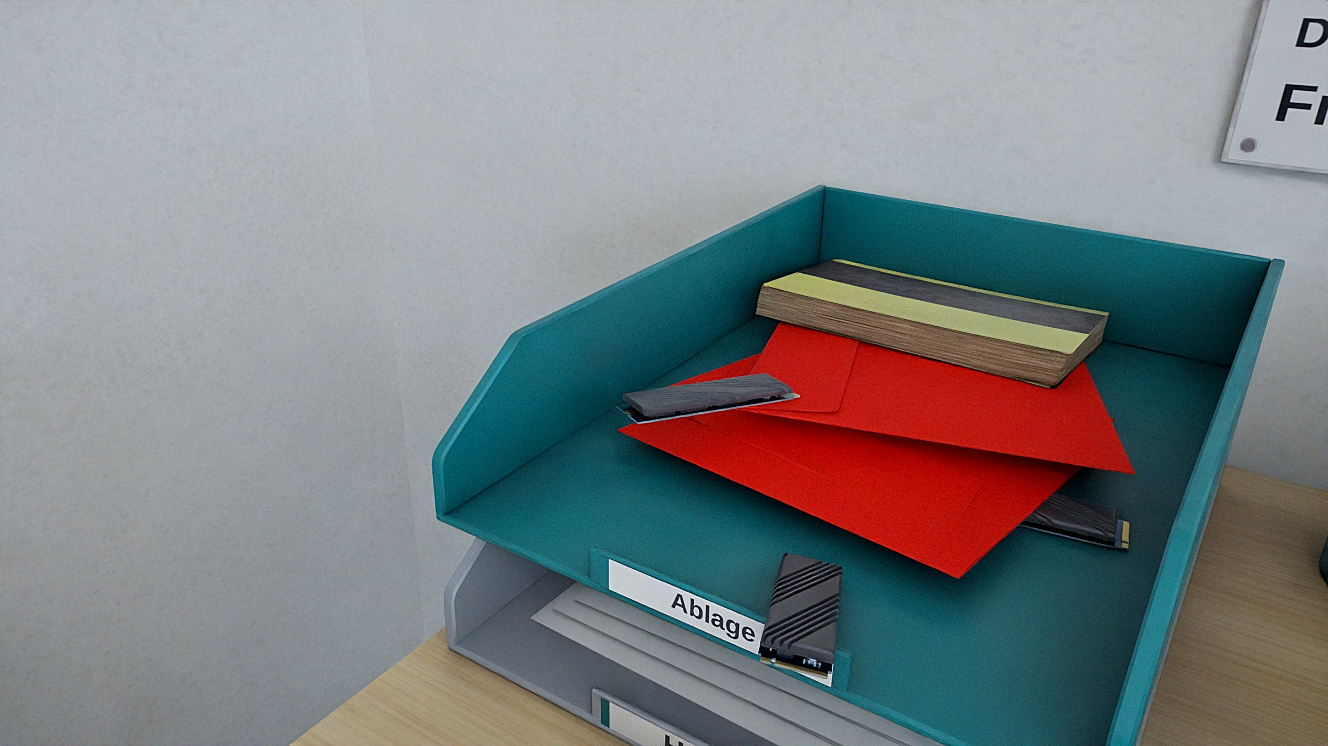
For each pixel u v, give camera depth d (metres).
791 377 0.469
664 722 0.371
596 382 0.468
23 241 0.698
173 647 0.883
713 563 0.374
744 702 0.399
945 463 0.426
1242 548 0.509
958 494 0.399
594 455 0.445
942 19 0.612
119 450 0.795
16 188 0.687
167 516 0.845
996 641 0.337
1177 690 0.417
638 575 0.348
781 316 0.551
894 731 0.383
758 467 0.414
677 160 0.753
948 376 0.488
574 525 0.395
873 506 0.388
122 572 0.824
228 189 0.817
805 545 0.385
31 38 0.672
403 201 0.936
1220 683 0.421
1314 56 0.511
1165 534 0.396
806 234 0.628
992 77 0.608
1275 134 0.531
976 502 0.396
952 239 0.598
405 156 0.914
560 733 0.389
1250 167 0.551
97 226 0.737
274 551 0.951
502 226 0.877
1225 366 0.541
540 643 0.430
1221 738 0.394
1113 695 0.316
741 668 0.412
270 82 0.826
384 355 1.006
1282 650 0.440
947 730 0.301
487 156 0.858
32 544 0.756
